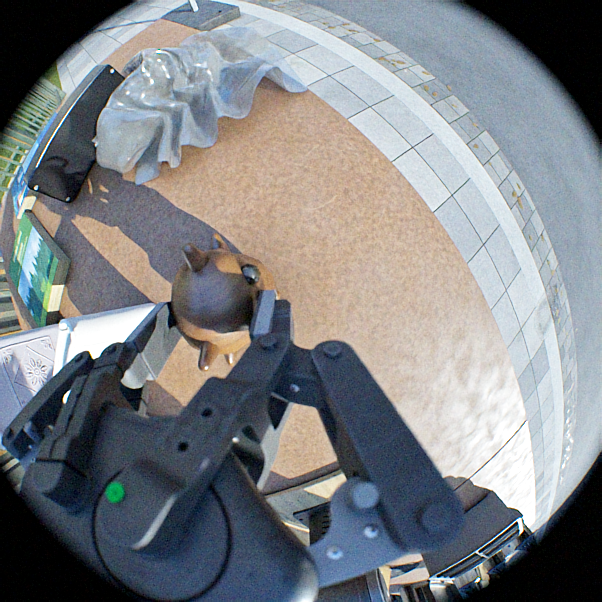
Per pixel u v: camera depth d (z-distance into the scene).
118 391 0.058
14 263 0.174
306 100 0.181
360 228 0.193
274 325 0.087
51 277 0.176
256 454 0.056
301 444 0.212
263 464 0.055
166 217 0.193
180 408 0.210
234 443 0.058
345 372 0.055
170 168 0.188
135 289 0.199
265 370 0.059
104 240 0.194
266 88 0.179
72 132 0.123
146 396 0.078
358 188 0.190
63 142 0.121
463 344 0.202
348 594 0.084
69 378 0.056
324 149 0.187
